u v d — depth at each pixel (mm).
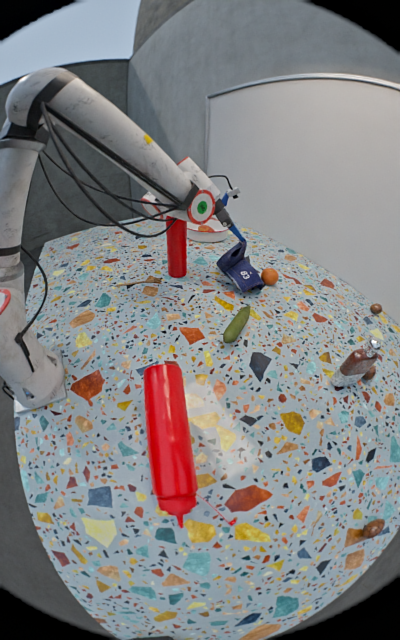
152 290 638
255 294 633
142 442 306
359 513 154
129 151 243
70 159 2351
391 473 189
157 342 481
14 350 255
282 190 846
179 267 667
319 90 365
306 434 307
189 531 189
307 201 754
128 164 241
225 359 447
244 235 1045
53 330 496
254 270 611
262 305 593
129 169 251
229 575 119
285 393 379
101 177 2861
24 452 245
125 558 138
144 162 270
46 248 972
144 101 1699
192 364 436
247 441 309
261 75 578
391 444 240
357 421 306
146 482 252
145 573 119
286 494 226
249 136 835
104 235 1048
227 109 834
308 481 237
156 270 733
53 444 275
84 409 341
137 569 124
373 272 594
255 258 831
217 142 1060
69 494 210
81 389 374
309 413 339
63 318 534
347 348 462
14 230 276
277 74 507
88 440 295
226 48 535
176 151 1667
